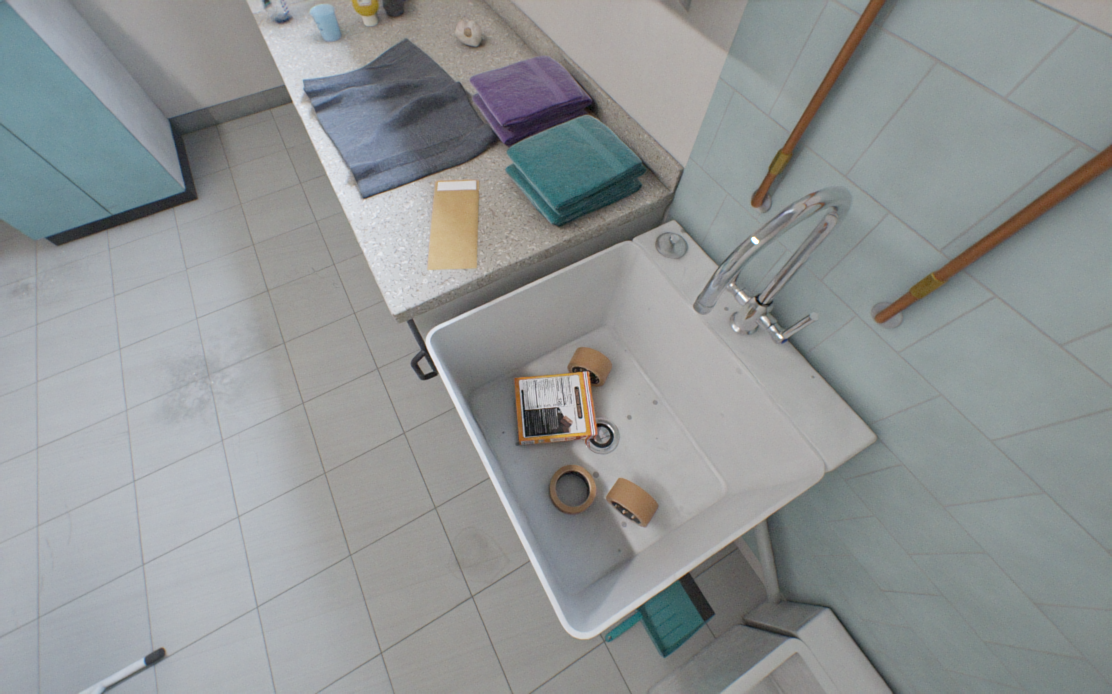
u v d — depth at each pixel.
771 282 0.681
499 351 0.975
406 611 1.314
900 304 0.560
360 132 0.979
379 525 1.428
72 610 1.316
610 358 1.108
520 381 0.998
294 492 1.478
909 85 0.472
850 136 0.548
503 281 0.850
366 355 1.725
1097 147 0.374
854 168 0.560
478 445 0.692
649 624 1.295
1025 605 0.614
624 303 1.033
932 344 0.570
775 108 0.620
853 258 0.615
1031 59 0.386
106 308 1.831
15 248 1.985
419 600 1.328
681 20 0.705
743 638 1.164
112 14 1.883
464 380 0.996
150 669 1.248
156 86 2.146
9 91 1.488
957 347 0.544
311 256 1.961
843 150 0.562
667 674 1.241
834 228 0.551
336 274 1.914
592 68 0.971
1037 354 0.475
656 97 0.832
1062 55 0.369
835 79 0.518
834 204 0.472
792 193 0.656
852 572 0.924
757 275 0.793
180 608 1.318
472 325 0.840
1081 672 0.585
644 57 0.814
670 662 1.254
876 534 0.812
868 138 0.530
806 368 0.755
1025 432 0.519
